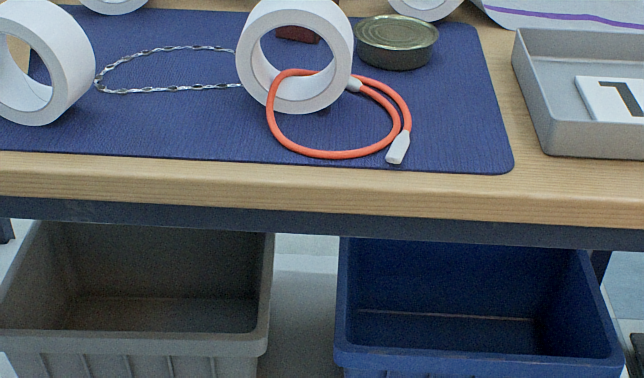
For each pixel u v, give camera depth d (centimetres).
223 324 128.0
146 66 77.3
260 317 103.1
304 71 73.7
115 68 76.7
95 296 132.4
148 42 82.0
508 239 67.3
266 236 117.7
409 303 130.2
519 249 122.6
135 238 125.4
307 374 120.1
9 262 140.3
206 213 67.5
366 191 61.2
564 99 73.4
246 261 128.1
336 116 69.8
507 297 128.3
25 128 66.7
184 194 62.5
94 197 63.3
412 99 72.8
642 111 70.1
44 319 119.1
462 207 61.7
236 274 129.6
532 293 127.5
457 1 85.1
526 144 67.0
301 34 82.4
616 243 66.9
